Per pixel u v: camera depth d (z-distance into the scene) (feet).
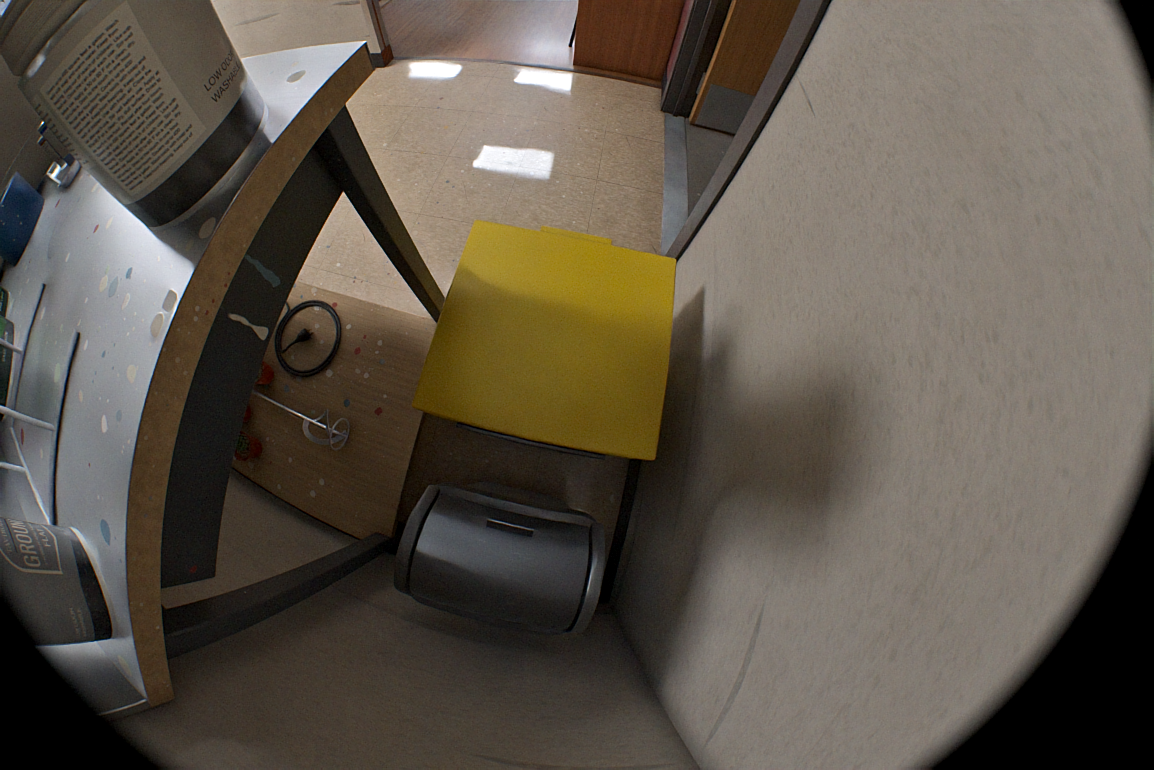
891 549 0.413
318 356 2.869
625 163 4.671
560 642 1.451
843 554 0.555
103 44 0.225
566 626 1.278
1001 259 0.346
